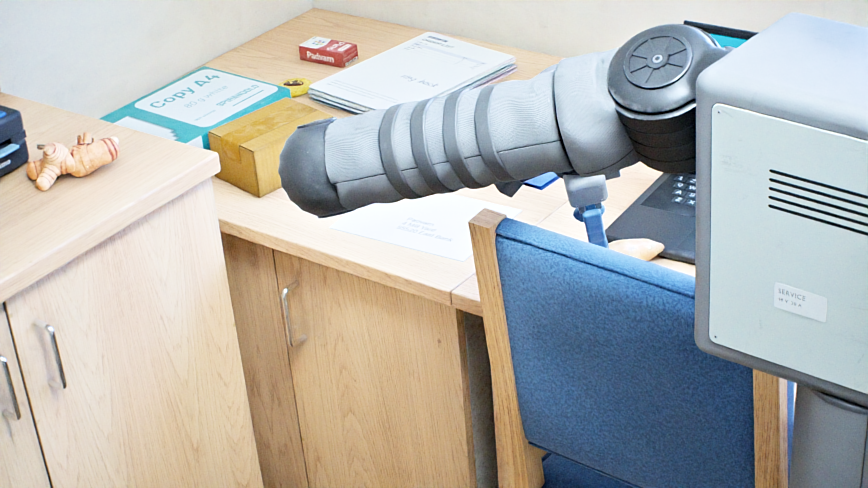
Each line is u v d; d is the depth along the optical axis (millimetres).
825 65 1225
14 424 1983
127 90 2707
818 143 1177
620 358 1804
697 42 1353
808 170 1195
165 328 2185
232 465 2385
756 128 1210
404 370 2223
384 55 2725
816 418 1304
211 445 2331
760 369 1319
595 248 1770
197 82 2616
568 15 2695
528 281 1840
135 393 2165
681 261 2076
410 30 2891
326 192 1508
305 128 1524
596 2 2646
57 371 1989
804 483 1350
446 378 2175
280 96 2547
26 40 2485
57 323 2007
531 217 2215
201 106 2524
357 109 2560
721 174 1253
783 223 1233
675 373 1750
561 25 2714
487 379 2216
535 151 1406
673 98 1330
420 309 2144
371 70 2669
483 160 1426
